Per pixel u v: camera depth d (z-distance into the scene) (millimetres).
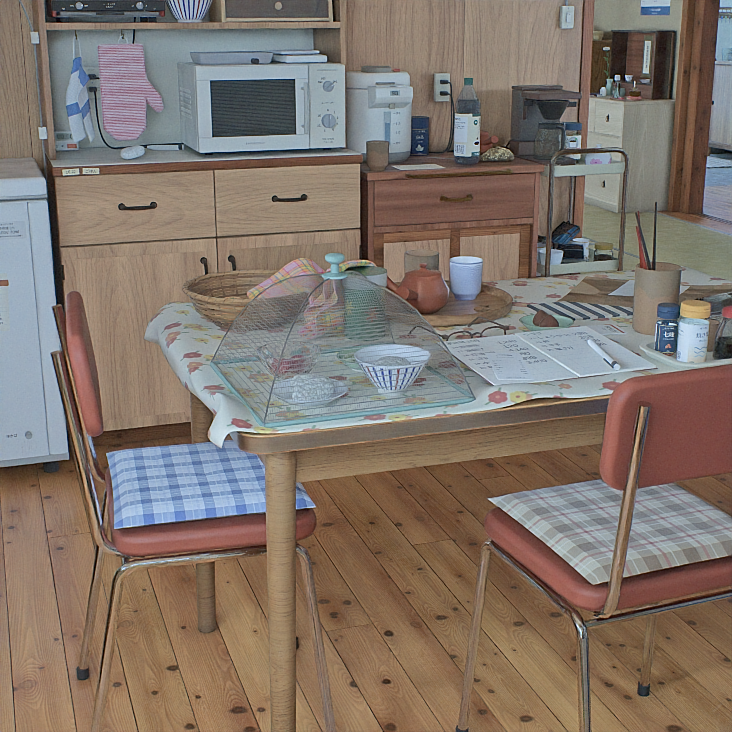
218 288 2248
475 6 3924
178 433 3574
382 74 3654
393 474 3284
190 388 1899
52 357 1741
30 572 2712
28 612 2530
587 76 4121
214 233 3385
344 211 3494
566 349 1932
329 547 2835
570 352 1918
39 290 3123
